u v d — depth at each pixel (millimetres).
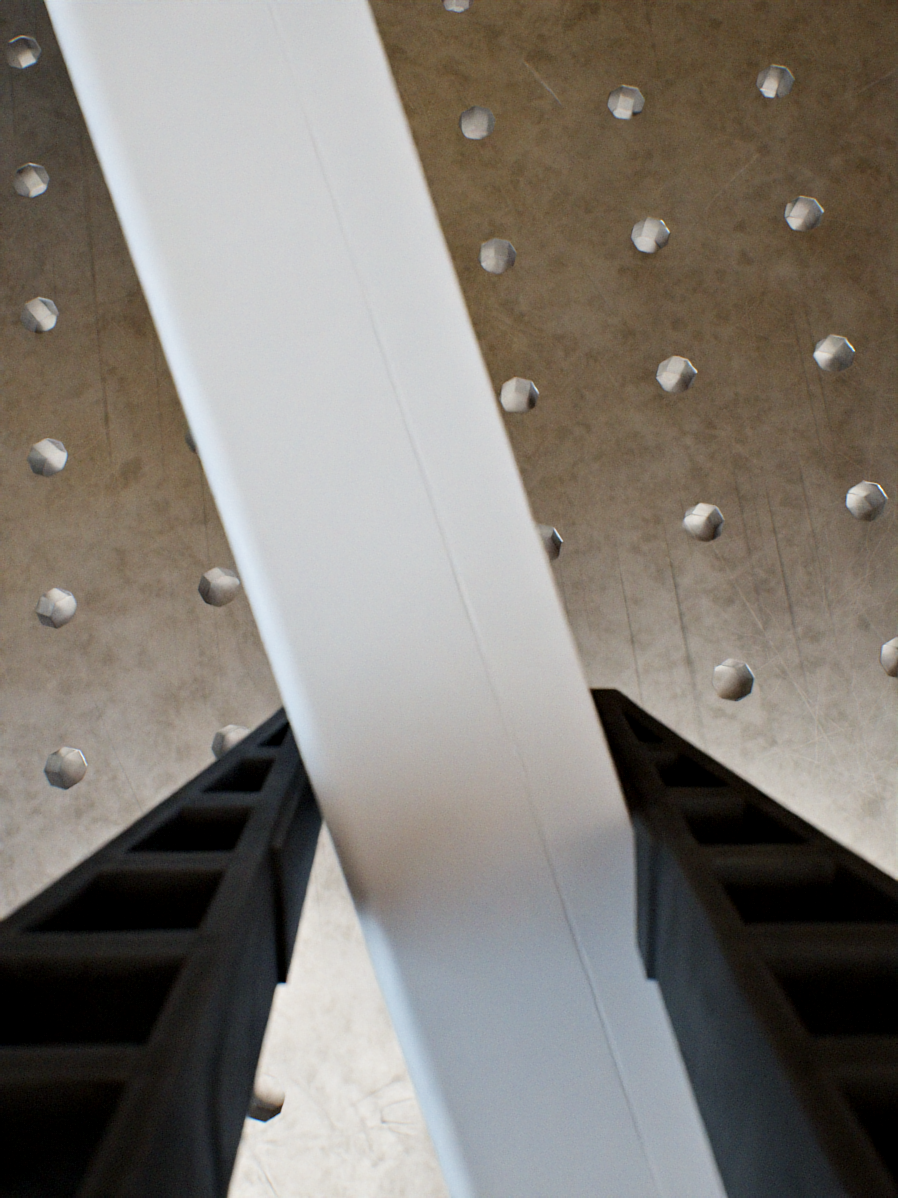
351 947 302
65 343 342
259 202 98
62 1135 63
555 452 330
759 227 344
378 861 101
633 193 347
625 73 356
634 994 102
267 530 99
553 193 348
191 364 98
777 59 356
